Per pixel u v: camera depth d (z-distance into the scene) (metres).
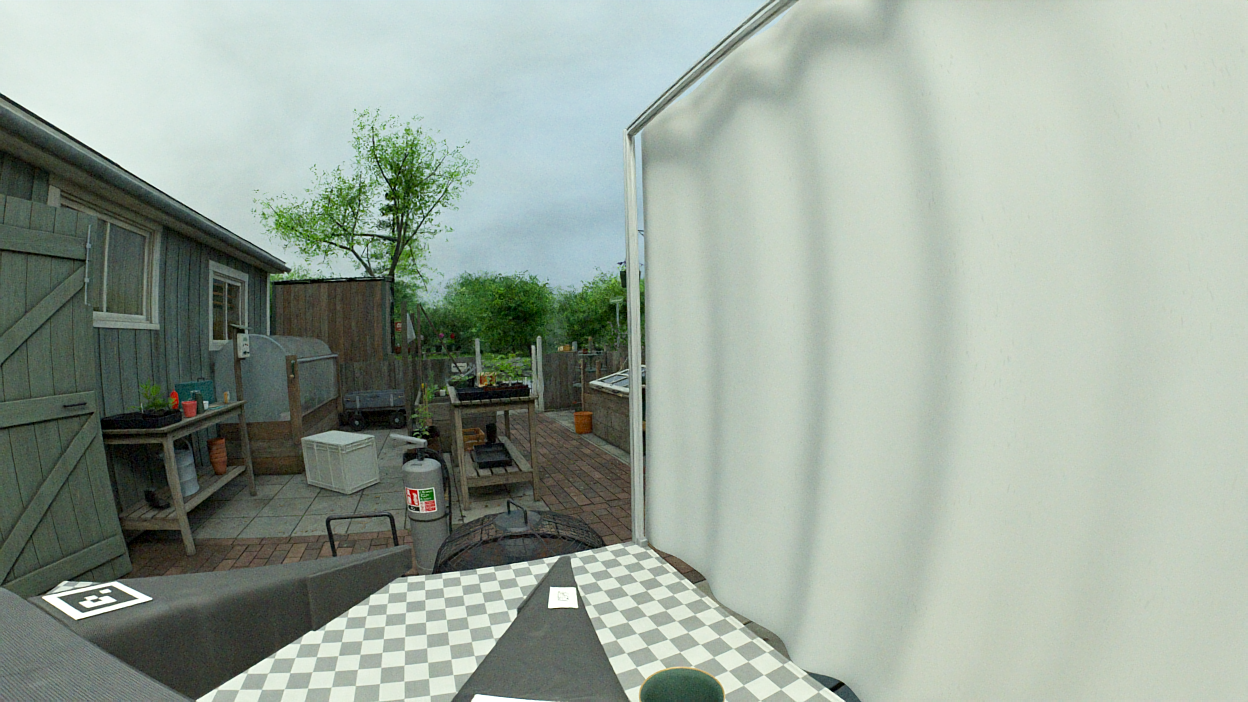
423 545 1.922
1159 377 0.158
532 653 0.069
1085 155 0.192
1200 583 0.116
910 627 0.328
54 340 1.013
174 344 2.358
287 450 3.319
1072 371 0.224
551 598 0.105
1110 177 0.178
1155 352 0.160
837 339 0.437
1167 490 0.147
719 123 0.613
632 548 0.860
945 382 0.321
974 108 0.261
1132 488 0.172
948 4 0.251
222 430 3.015
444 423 4.416
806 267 0.493
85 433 1.157
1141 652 0.139
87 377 1.200
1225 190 0.105
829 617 0.437
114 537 1.234
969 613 0.284
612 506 2.998
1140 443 0.169
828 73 0.401
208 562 1.631
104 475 1.252
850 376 0.425
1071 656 0.189
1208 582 0.111
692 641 0.546
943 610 0.300
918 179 0.336
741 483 0.605
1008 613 0.254
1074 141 0.198
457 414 2.837
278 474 3.275
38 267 0.907
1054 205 0.223
